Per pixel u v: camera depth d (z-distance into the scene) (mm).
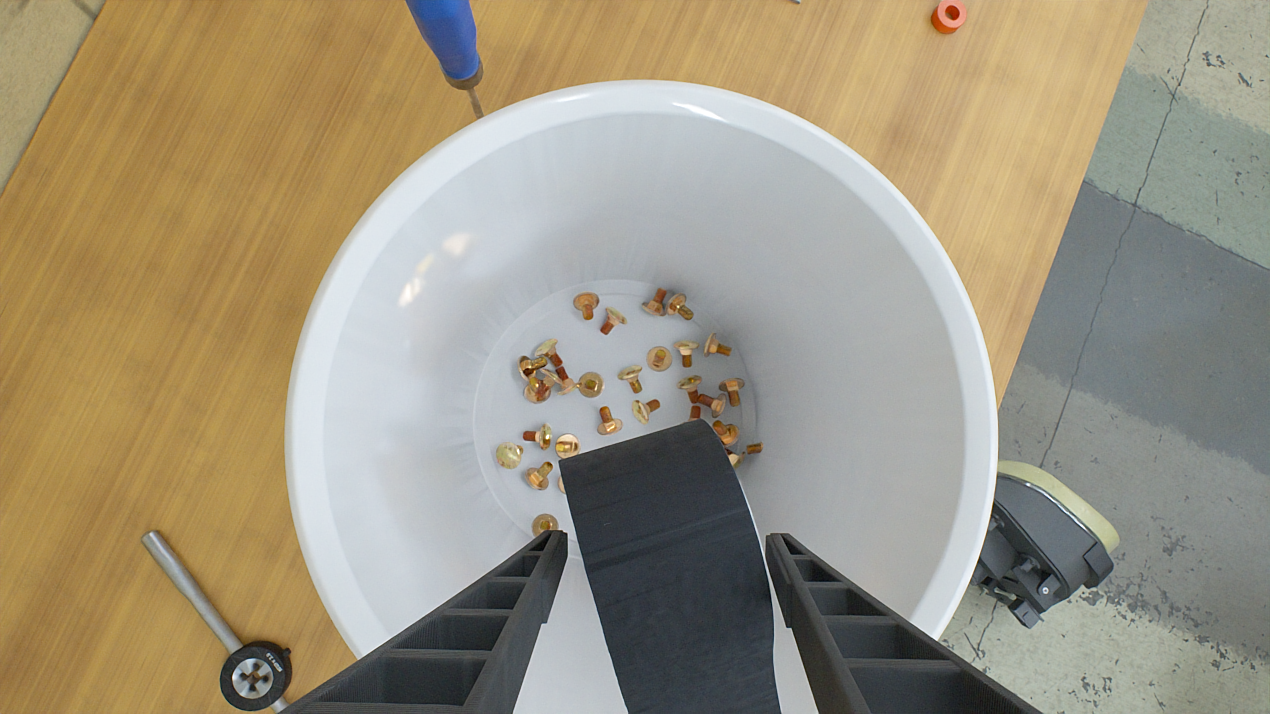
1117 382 1537
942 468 303
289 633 505
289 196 527
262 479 511
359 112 536
